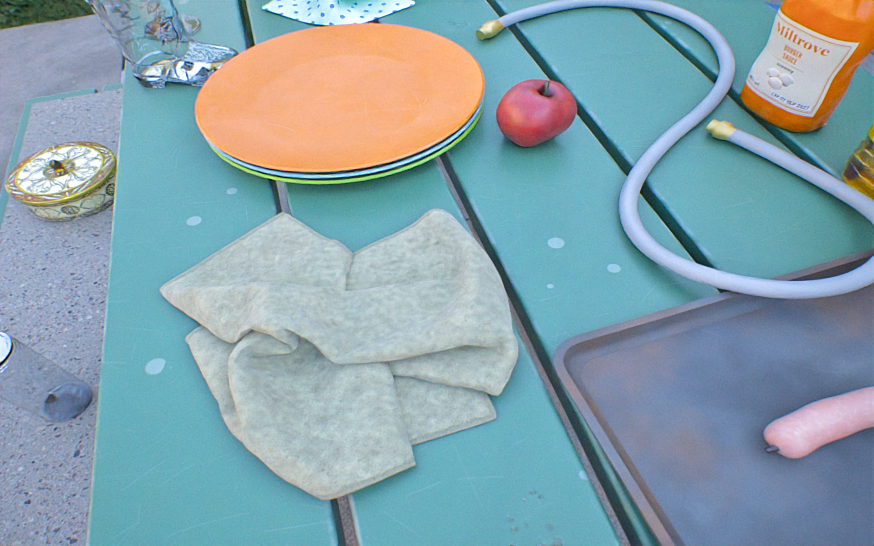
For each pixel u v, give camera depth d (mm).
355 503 360
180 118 632
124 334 452
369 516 354
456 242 465
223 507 363
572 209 511
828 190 497
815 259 461
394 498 360
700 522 340
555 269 469
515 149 567
